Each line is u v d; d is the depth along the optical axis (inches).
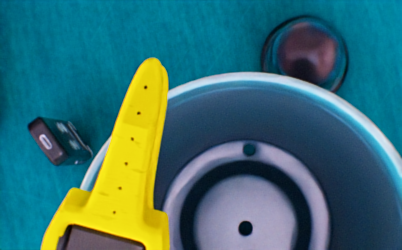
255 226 26.35
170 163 25.64
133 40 27.11
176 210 26.86
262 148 26.77
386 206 22.62
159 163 25.06
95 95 27.14
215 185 26.43
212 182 26.52
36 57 27.23
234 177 26.41
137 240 15.94
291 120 24.30
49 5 27.24
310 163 26.06
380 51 26.80
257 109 24.17
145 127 15.27
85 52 27.17
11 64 27.26
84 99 27.15
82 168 27.12
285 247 26.32
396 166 20.19
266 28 26.95
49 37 27.22
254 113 24.45
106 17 27.16
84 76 27.16
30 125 23.29
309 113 23.06
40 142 23.23
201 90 21.04
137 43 27.11
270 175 26.51
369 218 24.08
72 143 24.73
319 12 26.89
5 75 27.26
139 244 15.90
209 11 27.03
